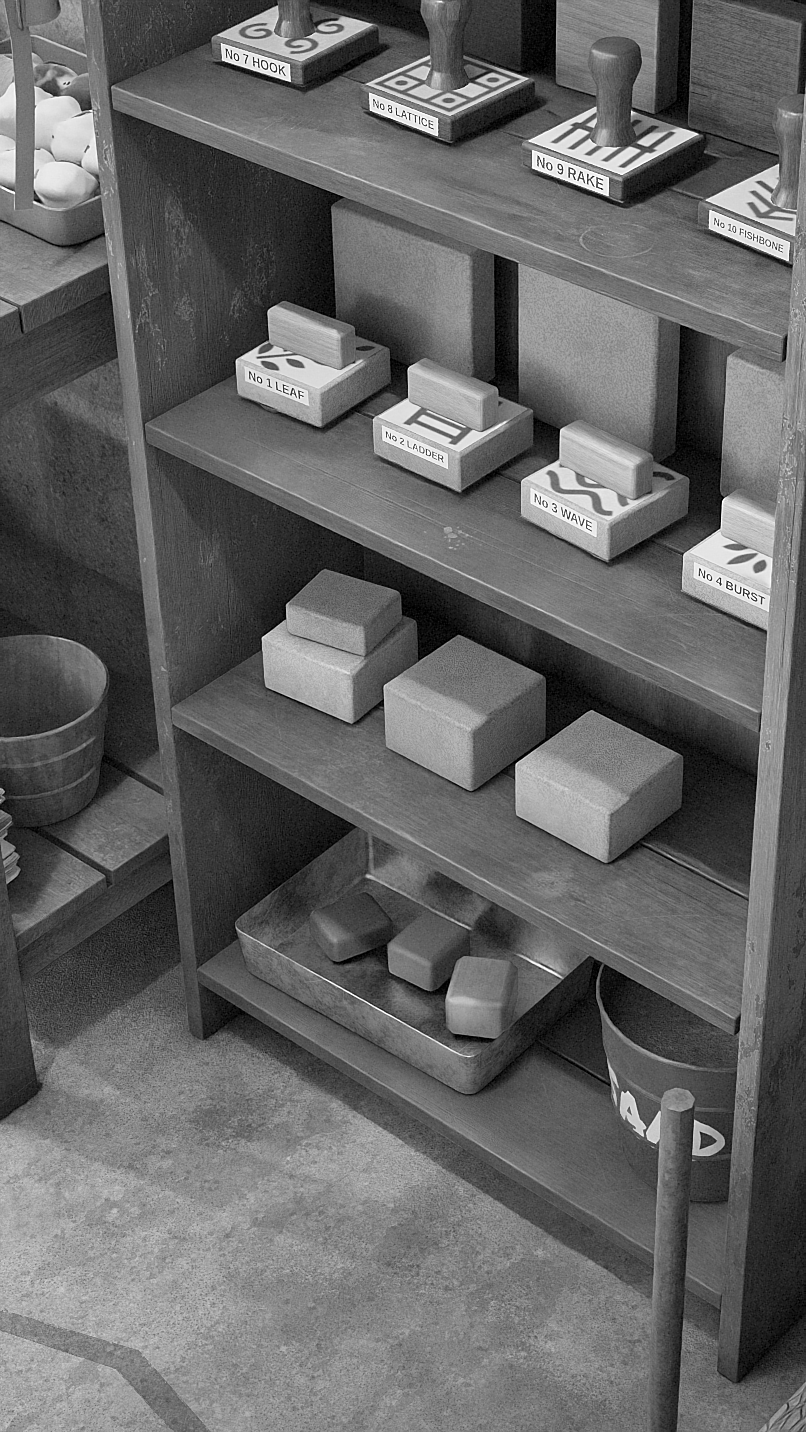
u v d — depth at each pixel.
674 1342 1.982
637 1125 2.288
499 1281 2.388
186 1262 2.415
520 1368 2.309
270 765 2.324
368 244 2.228
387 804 2.271
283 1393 2.294
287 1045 2.639
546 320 2.126
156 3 2.036
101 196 2.102
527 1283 2.385
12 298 2.138
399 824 2.249
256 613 2.434
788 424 1.718
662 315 1.748
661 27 1.918
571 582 2.003
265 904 2.576
